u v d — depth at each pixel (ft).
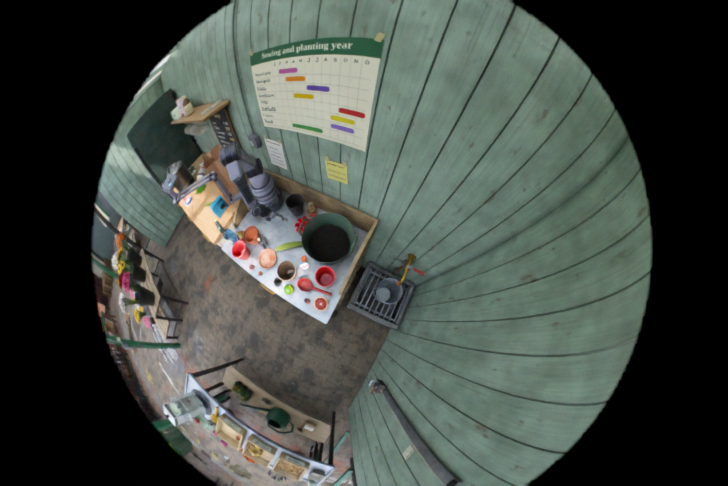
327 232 3.320
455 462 0.524
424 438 1.147
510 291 1.526
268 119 1.851
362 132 1.674
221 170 2.510
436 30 0.433
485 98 0.799
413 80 0.957
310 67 1.023
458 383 1.468
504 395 0.799
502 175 1.310
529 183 1.162
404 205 2.489
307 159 2.454
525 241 1.555
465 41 0.426
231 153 1.317
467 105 0.947
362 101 1.315
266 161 2.917
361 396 3.982
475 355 1.532
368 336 5.340
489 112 0.886
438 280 3.825
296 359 4.629
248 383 3.165
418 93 1.055
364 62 0.908
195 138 2.905
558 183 0.897
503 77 0.538
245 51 0.654
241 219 3.160
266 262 2.970
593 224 0.529
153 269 3.821
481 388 1.112
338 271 3.177
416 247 3.351
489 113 0.894
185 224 5.299
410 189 2.163
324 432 2.983
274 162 2.840
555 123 0.516
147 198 2.420
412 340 3.431
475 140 1.190
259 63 0.910
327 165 2.402
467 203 1.879
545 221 1.260
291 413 3.087
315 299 2.802
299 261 3.118
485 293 1.988
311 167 2.600
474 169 1.456
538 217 1.364
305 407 3.941
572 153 0.561
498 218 1.777
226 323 4.470
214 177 1.920
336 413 4.045
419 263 3.886
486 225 1.987
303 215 3.475
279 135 2.132
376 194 2.556
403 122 1.390
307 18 0.413
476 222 2.048
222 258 5.298
